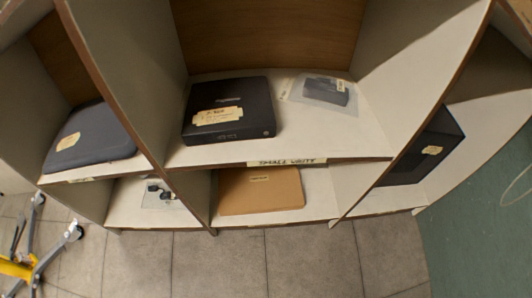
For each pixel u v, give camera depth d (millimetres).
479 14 77
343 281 714
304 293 702
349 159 370
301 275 736
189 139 357
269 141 380
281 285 721
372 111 427
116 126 378
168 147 382
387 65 326
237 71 505
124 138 358
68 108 475
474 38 106
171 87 393
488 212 380
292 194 709
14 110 240
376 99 401
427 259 707
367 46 378
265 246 796
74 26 103
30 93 288
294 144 376
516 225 249
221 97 395
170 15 329
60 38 271
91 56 143
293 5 345
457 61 152
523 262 195
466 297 418
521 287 176
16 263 481
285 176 742
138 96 262
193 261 769
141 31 234
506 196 300
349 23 374
